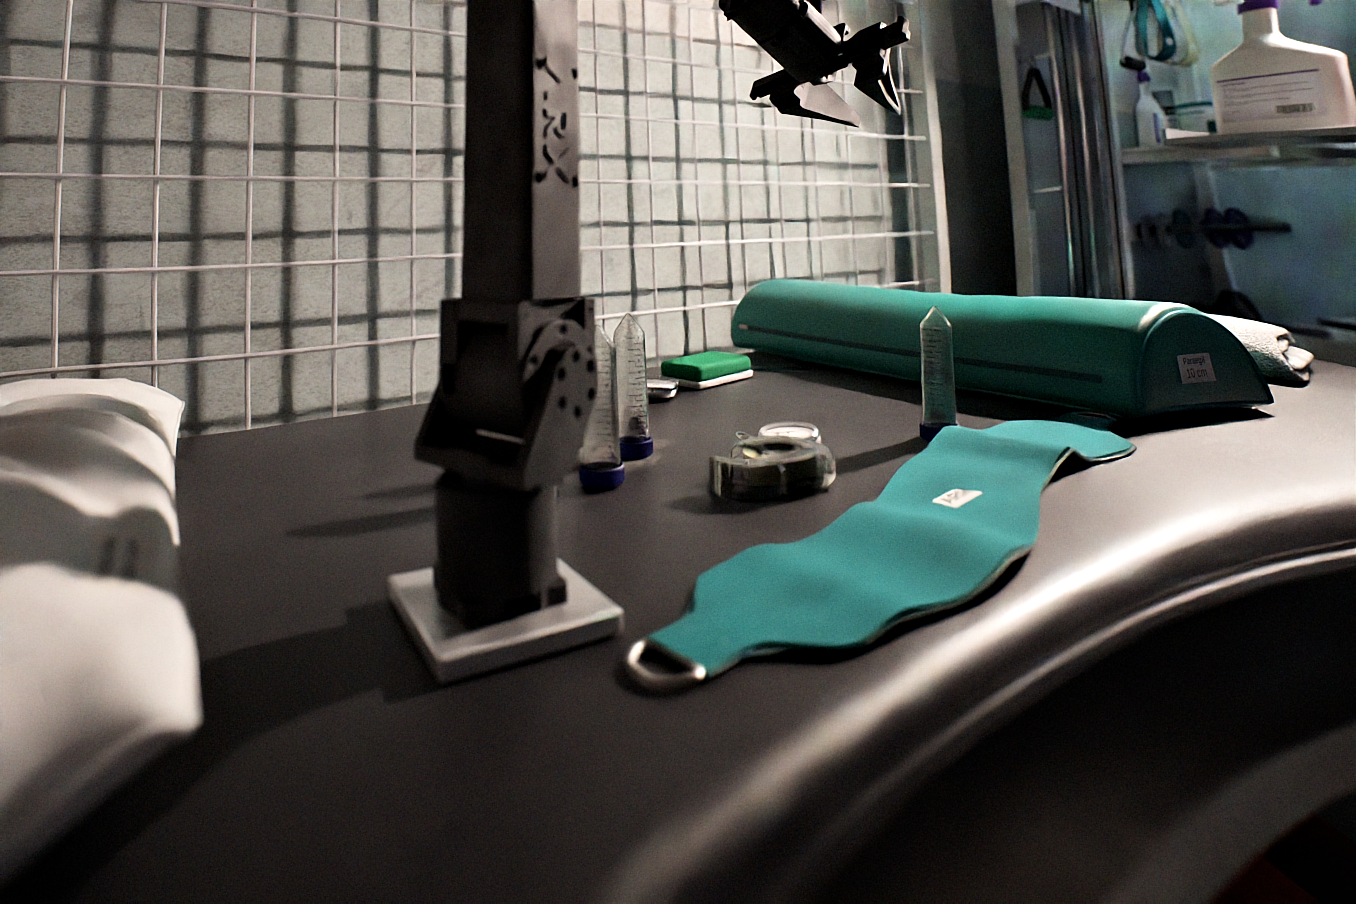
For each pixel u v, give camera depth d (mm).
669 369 909
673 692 297
